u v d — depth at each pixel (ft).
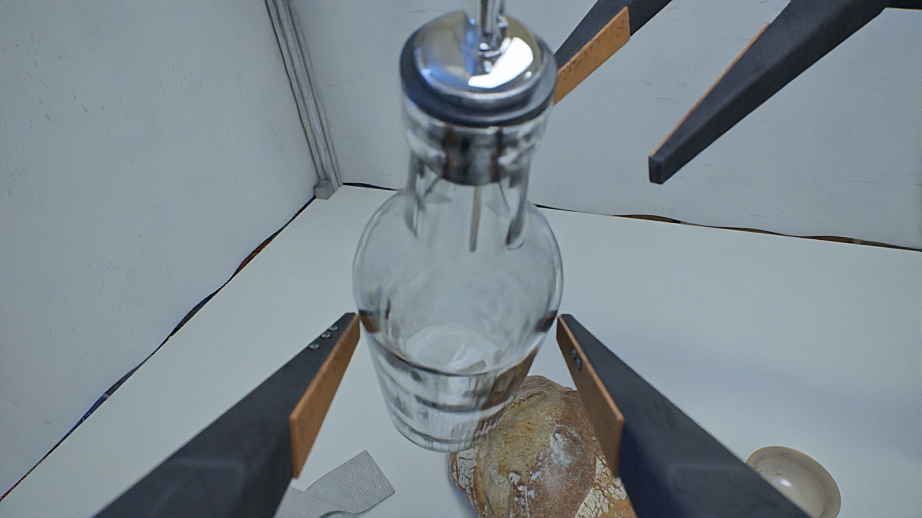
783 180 2.630
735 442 1.895
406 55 0.344
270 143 3.051
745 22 2.267
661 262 2.694
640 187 2.931
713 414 1.990
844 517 1.667
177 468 0.296
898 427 1.889
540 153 2.980
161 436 2.116
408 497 1.835
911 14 2.093
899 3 0.658
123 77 2.168
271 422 0.349
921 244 2.596
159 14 2.297
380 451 1.983
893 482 1.740
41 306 2.020
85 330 2.188
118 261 2.272
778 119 2.472
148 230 2.406
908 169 2.428
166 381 2.341
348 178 3.588
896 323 2.260
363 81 3.071
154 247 2.449
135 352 2.405
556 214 3.106
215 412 2.187
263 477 0.311
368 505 1.805
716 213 2.843
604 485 1.543
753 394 2.044
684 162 0.541
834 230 2.727
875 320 2.282
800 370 2.113
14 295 1.928
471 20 0.310
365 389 2.216
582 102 2.705
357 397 2.188
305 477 1.926
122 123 2.194
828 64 2.263
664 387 2.102
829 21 0.570
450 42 0.327
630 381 0.421
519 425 1.651
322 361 0.454
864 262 2.571
